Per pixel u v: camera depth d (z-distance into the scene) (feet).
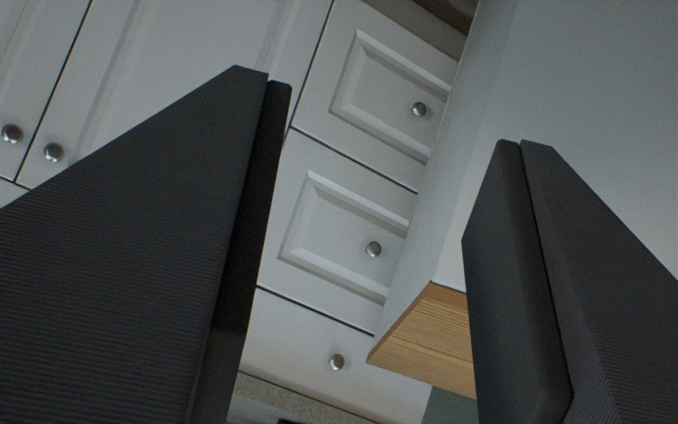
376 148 6.447
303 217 6.156
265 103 0.253
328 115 6.270
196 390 0.190
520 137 4.300
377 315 6.381
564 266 0.218
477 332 0.253
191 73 5.807
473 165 4.233
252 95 0.248
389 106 6.522
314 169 6.195
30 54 5.342
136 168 0.198
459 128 5.124
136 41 5.662
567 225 0.236
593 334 0.194
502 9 4.974
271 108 0.252
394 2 6.959
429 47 6.716
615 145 4.378
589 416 0.185
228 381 0.188
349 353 6.256
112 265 0.167
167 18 5.751
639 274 0.224
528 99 4.343
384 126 6.501
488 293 0.250
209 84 0.246
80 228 0.174
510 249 0.239
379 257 6.416
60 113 5.402
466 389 5.912
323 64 6.272
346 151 6.326
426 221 5.208
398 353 5.465
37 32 5.368
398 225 6.535
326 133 6.255
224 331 0.181
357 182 6.356
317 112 6.230
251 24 6.028
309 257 6.158
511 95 4.331
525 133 4.308
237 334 0.182
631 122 4.415
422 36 7.071
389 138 6.535
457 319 4.347
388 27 6.549
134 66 5.634
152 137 0.212
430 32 7.110
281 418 6.360
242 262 0.197
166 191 0.194
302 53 6.197
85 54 5.492
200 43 5.848
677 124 4.456
